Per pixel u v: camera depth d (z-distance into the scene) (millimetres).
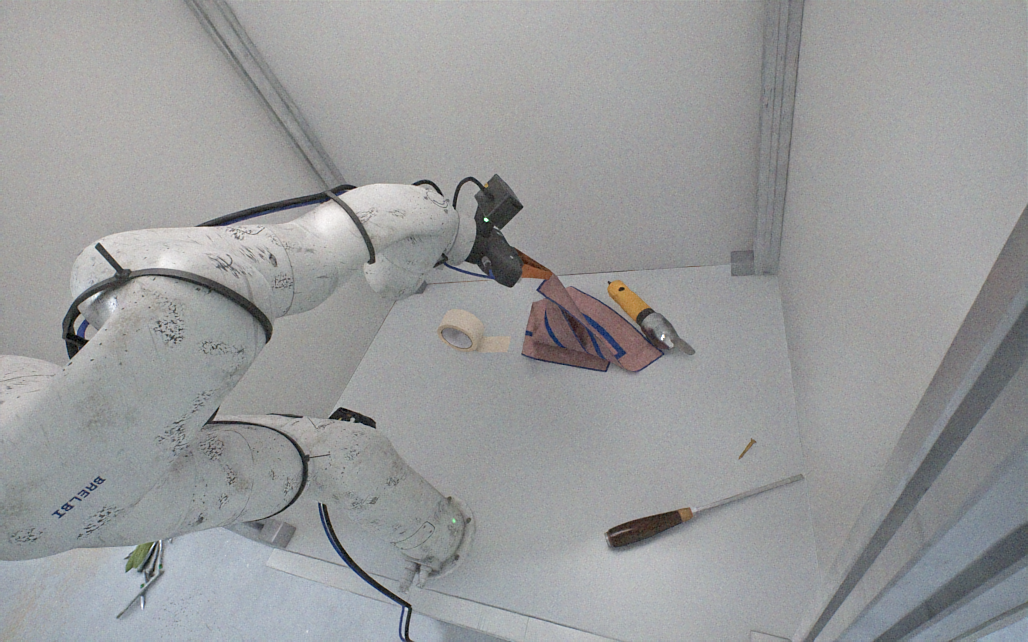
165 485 338
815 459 544
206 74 771
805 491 598
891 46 281
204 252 282
